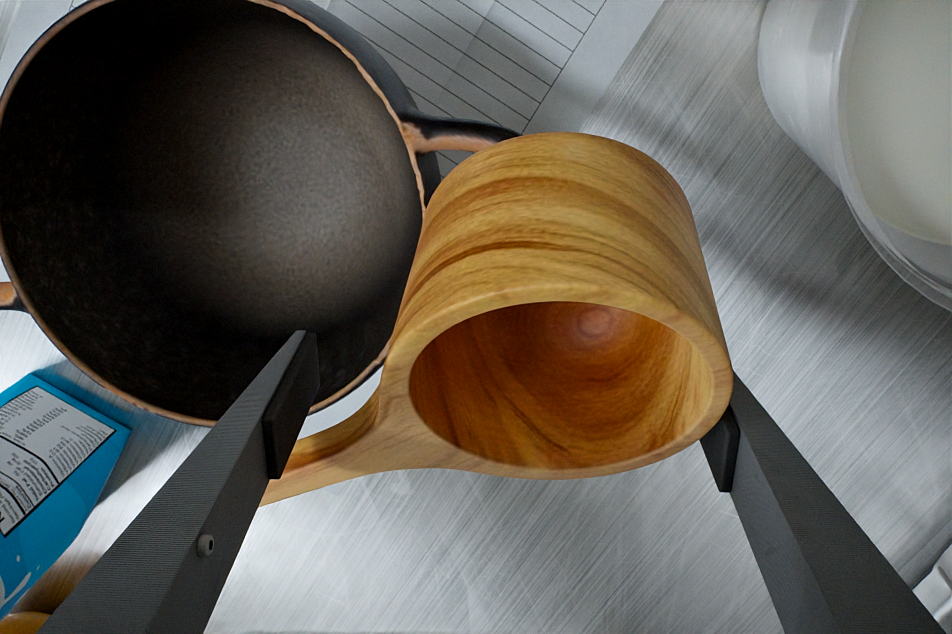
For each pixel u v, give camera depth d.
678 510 0.371
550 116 0.319
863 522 0.363
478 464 0.145
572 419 0.150
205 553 0.105
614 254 0.112
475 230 0.120
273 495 0.159
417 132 0.224
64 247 0.275
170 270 0.309
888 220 0.229
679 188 0.135
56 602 0.427
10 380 0.385
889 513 0.360
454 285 0.115
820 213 0.321
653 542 0.378
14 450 0.331
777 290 0.333
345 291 0.314
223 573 0.114
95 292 0.281
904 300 0.329
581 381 0.153
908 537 0.363
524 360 0.156
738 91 0.309
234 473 0.118
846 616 0.092
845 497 0.360
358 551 0.397
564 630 0.399
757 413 0.132
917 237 0.229
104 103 0.276
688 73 0.309
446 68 0.317
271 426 0.132
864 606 0.093
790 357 0.342
